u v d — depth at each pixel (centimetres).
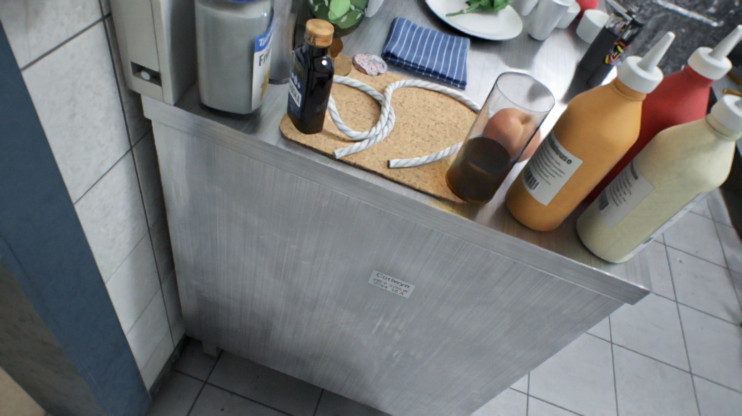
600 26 97.9
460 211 59.1
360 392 108.5
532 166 56.3
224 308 96.5
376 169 59.5
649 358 162.3
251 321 97.4
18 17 40.4
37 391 94.3
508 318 71.0
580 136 49.3
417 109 69.8
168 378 120.9
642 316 173.9
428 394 98.8
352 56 75.6
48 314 60.1
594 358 156.8
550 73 88.3
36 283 55.1
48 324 60.9
